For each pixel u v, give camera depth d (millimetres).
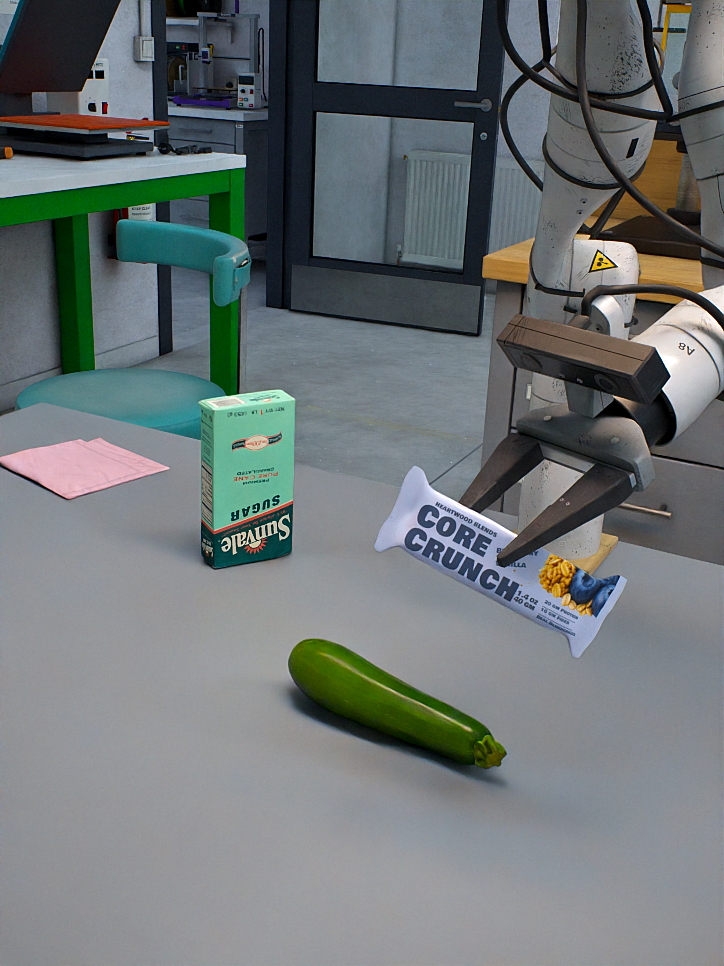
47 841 748
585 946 681
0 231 3700
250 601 1082
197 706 907
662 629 1066
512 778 836
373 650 1004
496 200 5865
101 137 3338
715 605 1118
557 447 769
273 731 879
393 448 3687
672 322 787
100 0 3281
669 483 1997
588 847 767
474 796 814
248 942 672
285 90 5172
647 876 742
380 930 686
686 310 793
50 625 1021
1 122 3228
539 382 1137
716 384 780
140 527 1233
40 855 735
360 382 4396
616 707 934
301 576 1138
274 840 759
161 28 4215
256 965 656
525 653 1011
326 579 1134
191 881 719
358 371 4544
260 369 4507
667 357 761
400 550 1207
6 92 3245
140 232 2143
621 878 739
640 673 987
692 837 782
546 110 5699
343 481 1391
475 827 781
